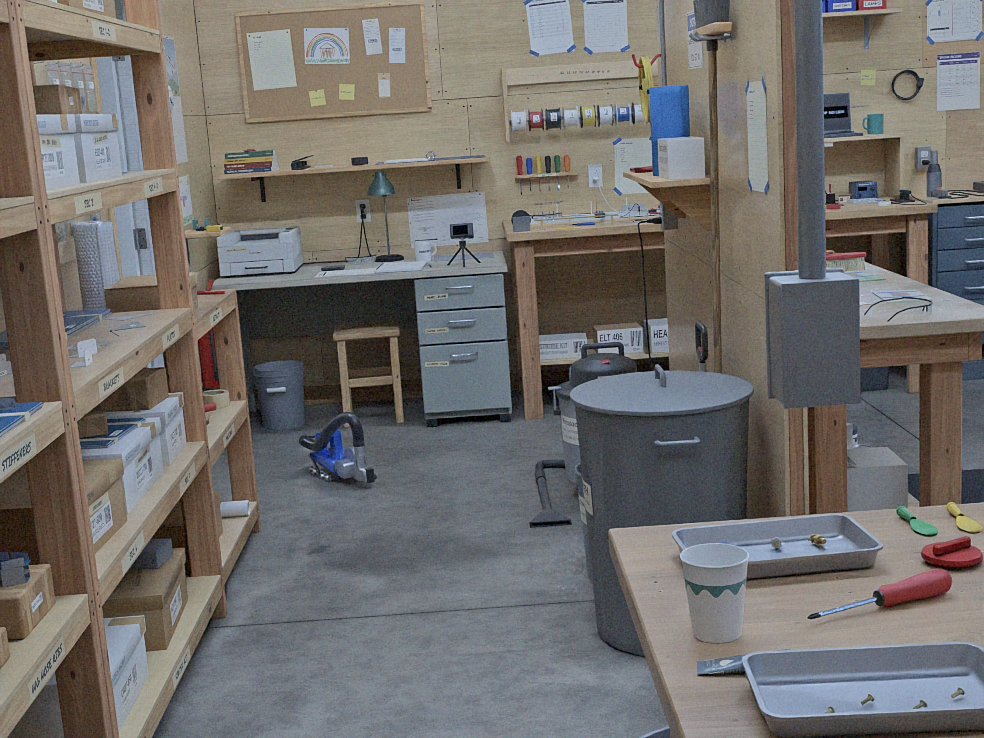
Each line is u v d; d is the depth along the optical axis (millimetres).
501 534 4495
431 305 5963
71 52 3539
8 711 2128
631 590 1610
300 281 5918
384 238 6589
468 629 3689
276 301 6590
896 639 1415
